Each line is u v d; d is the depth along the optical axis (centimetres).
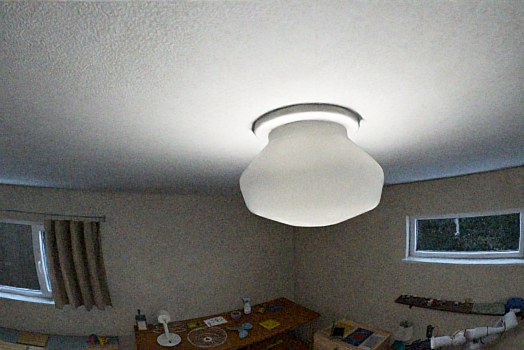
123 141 31.8
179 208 194.1
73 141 28.5
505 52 7.7
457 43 9.3
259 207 22.6
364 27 10.2
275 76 16.9
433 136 31.8
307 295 228.4
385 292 148.9
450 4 6.1
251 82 17.8
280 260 245.6
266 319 178.2
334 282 199.3
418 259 132.5
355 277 179.3
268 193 21.1
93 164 48.2
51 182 88.6
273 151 23.0
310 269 231.5
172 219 188.3
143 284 158.4
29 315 80.7
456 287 98.7
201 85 17.8
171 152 41.2
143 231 170.9
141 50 11.7
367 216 180.1
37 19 5.2
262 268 230.3
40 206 119.5
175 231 187.5
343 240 199.3
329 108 22.4
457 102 18.2
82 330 108.7
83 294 112.1
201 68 15.1
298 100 21.5
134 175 70.7
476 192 101.6
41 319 87.3
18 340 50.8
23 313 77.2
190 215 198.7
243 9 9.3
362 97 20.2
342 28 10.6
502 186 84.9
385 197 166.9
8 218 96.7
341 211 19.7
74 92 14.8
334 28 10.7
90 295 124.5
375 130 30.5
